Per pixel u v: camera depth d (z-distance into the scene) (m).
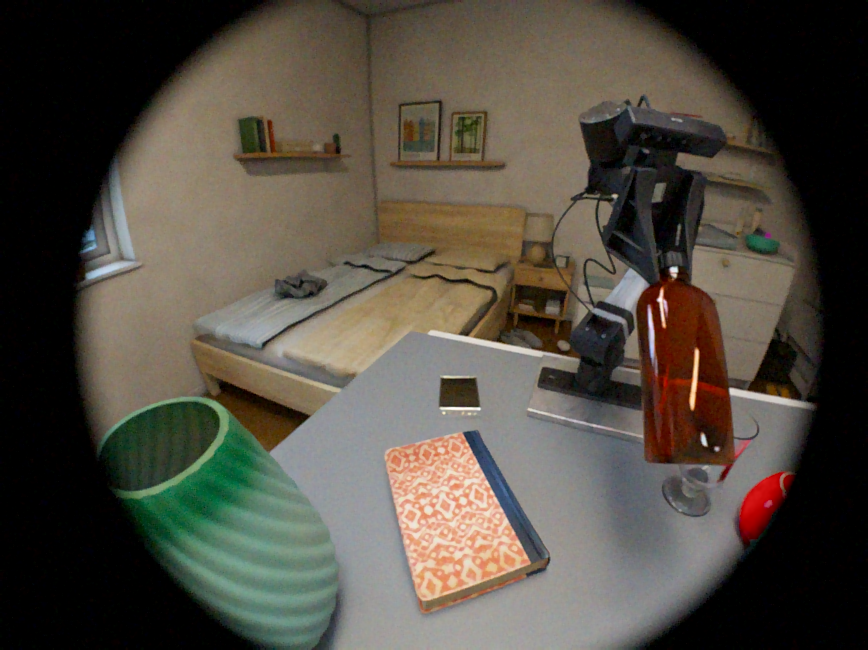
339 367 1.288
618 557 0.354
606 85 2.144
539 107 2.376
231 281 1.981
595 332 0.548
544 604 0.312
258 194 2.034
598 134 0.367
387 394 0.639
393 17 2.457
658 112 0.297
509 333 2.715
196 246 1.726
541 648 0.272
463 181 2.834
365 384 0.668
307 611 0.225
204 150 1.638
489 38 2.289
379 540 0.378
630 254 0.362
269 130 1.854
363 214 3.100
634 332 2.118
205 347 1.682
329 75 2.333
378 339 1.465
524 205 2.722
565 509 0.418
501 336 2.560
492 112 2.517
